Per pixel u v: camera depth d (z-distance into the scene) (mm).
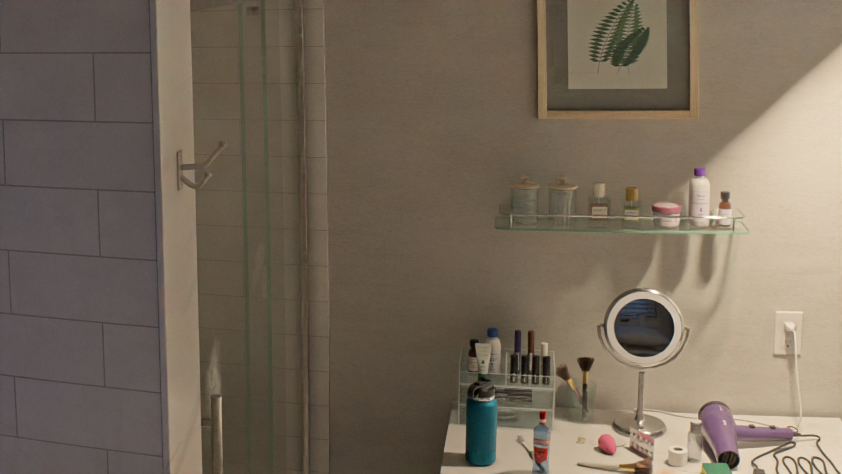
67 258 1604
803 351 2517
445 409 2838
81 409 1606
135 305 1569
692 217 2492
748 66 2551
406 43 2845
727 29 2566
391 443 2891
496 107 2770
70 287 1604
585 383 2637
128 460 1583
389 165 2872
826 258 2495
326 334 2929
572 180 2709
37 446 1635
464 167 2803
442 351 2837
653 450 2359
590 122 2689
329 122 2924
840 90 2476
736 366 2576
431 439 2853
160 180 1546
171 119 1592
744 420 2519
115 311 1581
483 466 2411
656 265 2641
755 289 2557
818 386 2505
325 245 2923
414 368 2864
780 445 2345
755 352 2559
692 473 2277
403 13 2845
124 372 1579
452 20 2802
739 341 2572
